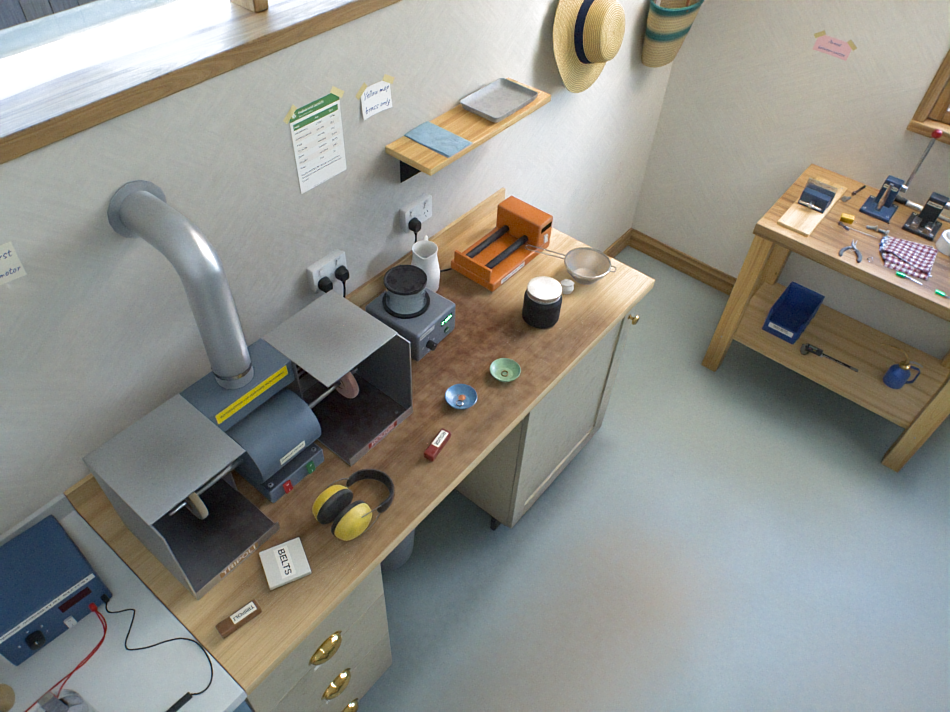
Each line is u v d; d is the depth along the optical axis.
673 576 2.519
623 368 3.184
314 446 1.695
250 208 1.596
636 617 2.413
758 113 2.951
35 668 1.379
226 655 1.409
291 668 1.586
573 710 2.205
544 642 2.344
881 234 2.607
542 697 2.227
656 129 3.299
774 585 2.511
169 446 1.418
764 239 2.660
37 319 1.322
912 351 3.019
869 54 2.571
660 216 3.558
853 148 2.786
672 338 3.325
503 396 1.887
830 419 3.032
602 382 2.531
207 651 1.437
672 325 3.384
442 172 2.117
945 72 2.443
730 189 3.227
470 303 2.125
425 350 1.945
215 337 1.406
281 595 1.496
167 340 1.598
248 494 1.657
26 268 1.257
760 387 3.140
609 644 2.348
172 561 1.379
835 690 2.276
